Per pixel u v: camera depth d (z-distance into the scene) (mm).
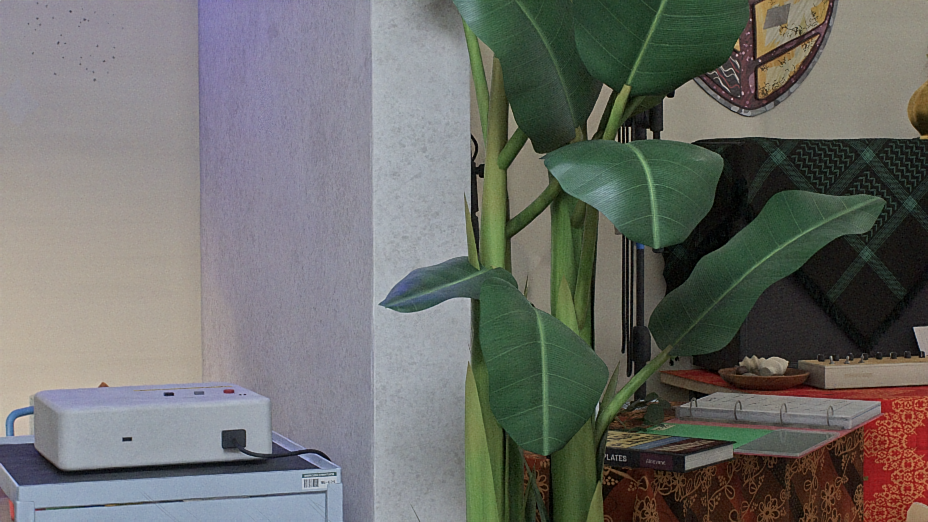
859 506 3600
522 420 2453
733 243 2751
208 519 2803
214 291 3850
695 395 4215
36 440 3027
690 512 3122
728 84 4304
